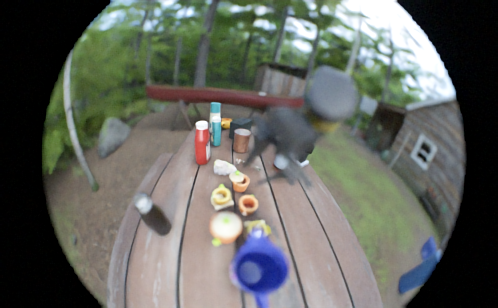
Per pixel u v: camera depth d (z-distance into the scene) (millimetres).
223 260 228
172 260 189
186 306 103
